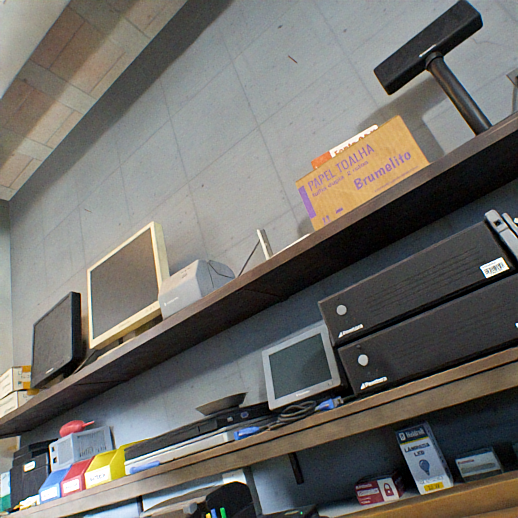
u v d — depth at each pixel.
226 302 0.886
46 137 1.909
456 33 0.744
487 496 0.504
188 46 1.469
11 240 2.091
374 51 0.992
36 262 1.868
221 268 1.056
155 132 1.486
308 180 0.799
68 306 1.367
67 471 1.016
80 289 1.590
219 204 1.212
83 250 1.632
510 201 0.753
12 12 1.134
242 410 0.829
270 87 1.180
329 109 1.040
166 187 1.382
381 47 0.983
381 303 0.594
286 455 0.927
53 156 1.978
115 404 1.327
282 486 0.918
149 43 1.639
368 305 0.605
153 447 0.841
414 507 0.532
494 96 0.805
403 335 0.569
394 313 0.580
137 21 1.545
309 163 1.045
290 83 1.137
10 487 1.327
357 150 0.749
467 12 0.736
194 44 1.449
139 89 1.614
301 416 0.609
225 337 1.101
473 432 0.718
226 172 1.221
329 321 0.637
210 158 1.276
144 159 1.495
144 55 1.643
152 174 1.446
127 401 1.294
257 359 1.025
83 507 0.884
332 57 1.066
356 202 0.729
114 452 1.029
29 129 1.836
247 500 0.597
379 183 0.710
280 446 0.626
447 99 0.861
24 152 1.947
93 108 1.821
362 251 0.859
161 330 0.945
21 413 1.273
